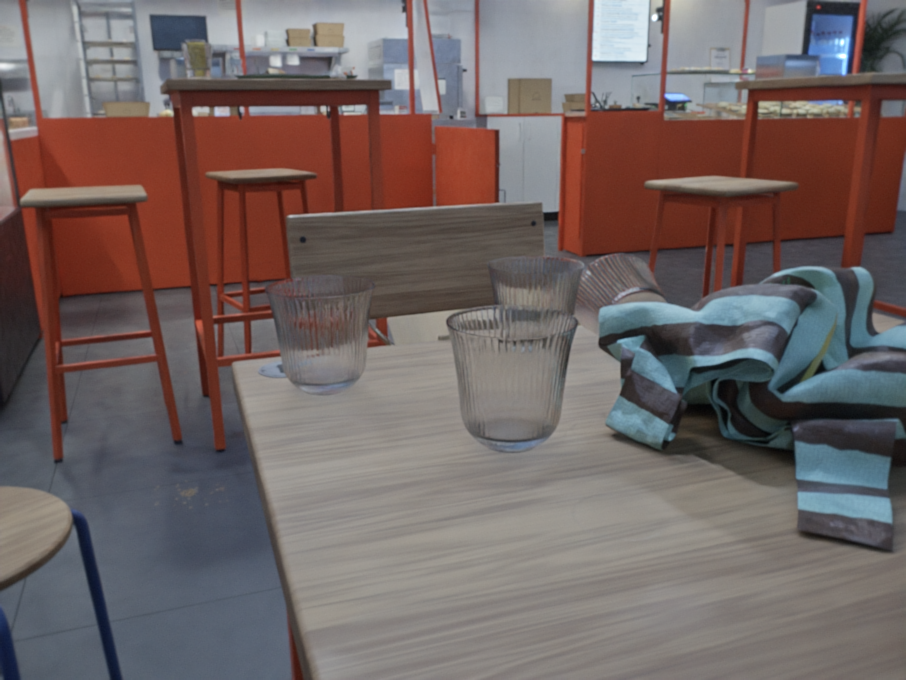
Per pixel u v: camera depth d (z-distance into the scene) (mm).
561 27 7033
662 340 571
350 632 357
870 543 420
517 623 362
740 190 2231
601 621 363
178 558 1804
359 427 589
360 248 1168
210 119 4412
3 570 940
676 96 7418
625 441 559
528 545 427
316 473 515
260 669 1442
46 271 2202
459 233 1225
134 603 1640
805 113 5840
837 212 6102
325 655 342
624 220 5479
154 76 6035
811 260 5234
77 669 1447
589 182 5312
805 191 5946
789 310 517
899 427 487
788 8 7405
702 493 482
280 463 530
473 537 435
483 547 425
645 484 495
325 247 1147
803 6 7236
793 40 7389
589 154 5259
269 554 1817
